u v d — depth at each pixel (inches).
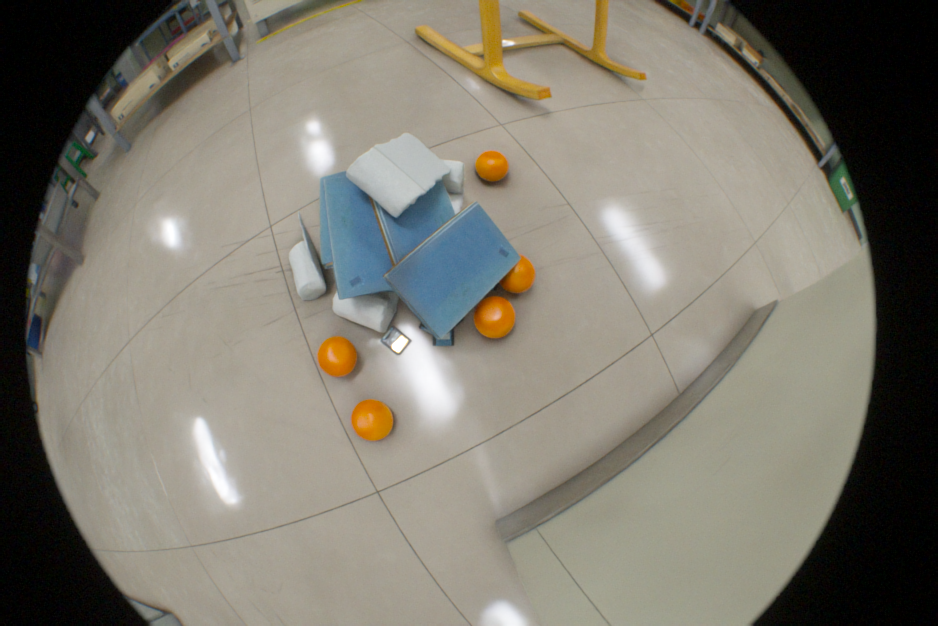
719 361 21.38
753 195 27.98
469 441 22.05
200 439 21.78
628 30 39.20
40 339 24.43
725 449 10.85
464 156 27.73
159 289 25.36
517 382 22.97
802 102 30.28
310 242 22.43
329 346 21.19
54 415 20.13
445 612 18.45
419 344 23.70
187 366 23.36
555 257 25.19
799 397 7.94
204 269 25.64
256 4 29.49
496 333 21.87
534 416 22.37
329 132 29.12
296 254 23.13
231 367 23.36
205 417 22.28
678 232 25.94
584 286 24.60
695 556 6.23
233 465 21.36
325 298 24.63
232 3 33.87
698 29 53.41
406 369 23.29
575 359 23.27
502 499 20.97
